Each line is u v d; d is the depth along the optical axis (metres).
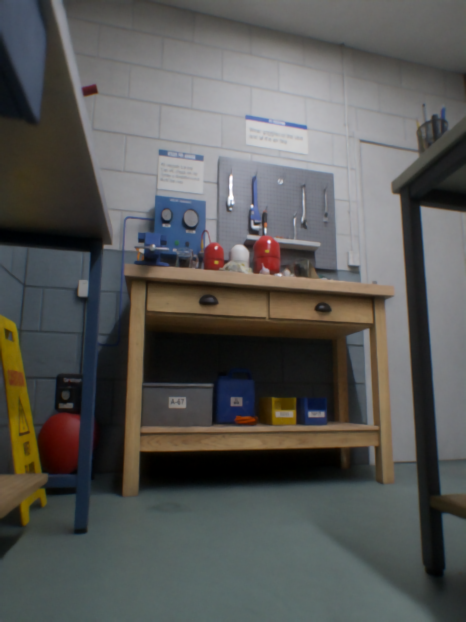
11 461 2.136
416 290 1.051
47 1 0.552
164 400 1.982
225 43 2.838
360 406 2.665
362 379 2.698
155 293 1.878
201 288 1.934
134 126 2.583
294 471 2.359
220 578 0.932
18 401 1.450
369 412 2.658
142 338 1.822
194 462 2.360
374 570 0.980
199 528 1.297
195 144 2.668
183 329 2.253
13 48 0.455
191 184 2.612
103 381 2.311
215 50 2.810
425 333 1.038
